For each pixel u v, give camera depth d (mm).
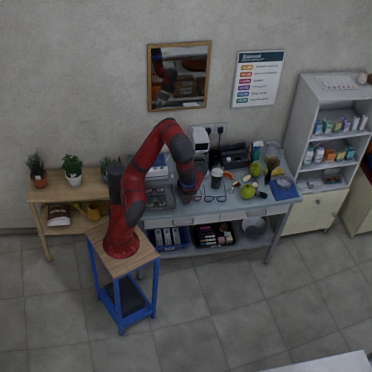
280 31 2193
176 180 2554
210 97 2486
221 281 2819
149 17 2145
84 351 2478
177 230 2846
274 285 2718
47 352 2482
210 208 2346
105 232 2252
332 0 2054
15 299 2839
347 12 2097
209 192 2447
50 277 2986
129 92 2452
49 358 2445
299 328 2399
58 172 2811
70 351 2483
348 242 2892
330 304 2494
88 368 2373
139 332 2566
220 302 2679
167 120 1871
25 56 2280
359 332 2276
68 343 2534
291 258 2880
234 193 2417
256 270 2849
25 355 2466
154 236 2873
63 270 3031
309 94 2260
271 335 2400
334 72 2355
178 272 2930
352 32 2181
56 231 2863
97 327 2623
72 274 2997
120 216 1962
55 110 2527
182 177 1920
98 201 3062
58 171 2819
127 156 2787
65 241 3255
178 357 2381
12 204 3094
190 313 2642
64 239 3271
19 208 3126
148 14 2134
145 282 2890
